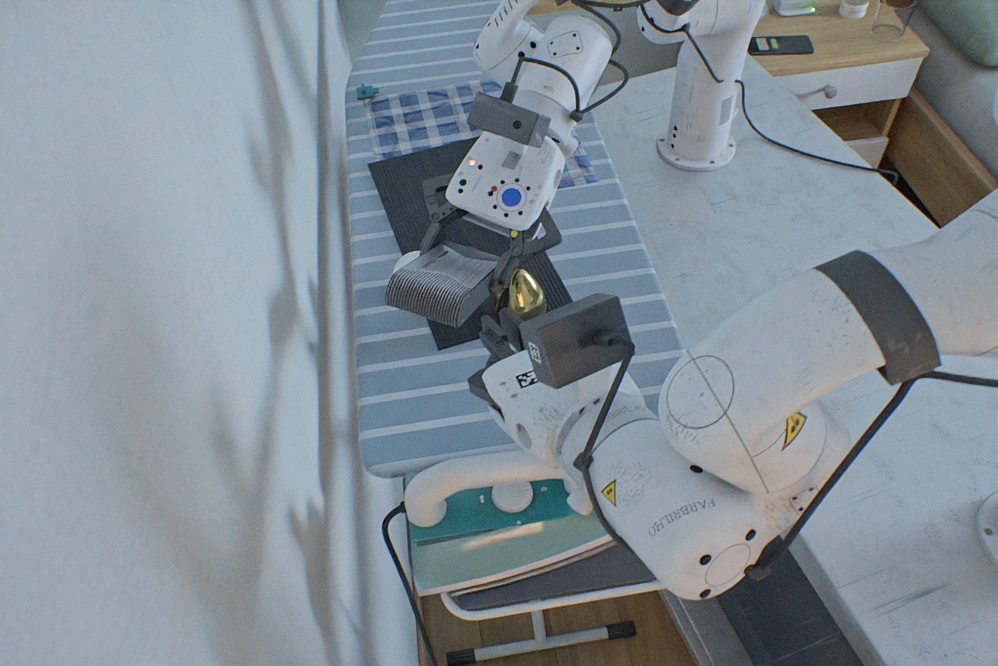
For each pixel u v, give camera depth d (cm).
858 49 183.5
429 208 82.6
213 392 52.8
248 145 74.2
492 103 73.5
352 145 117.5
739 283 109.4
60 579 30.8
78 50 40.0
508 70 87.8
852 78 185.4
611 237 102.2
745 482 45.2
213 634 46.0
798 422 43.2
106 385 37.3
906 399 95.9
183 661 41.2
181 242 51.1
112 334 38.8
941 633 78.1
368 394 88.0
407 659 131.7
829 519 86.4
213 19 68.4
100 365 37.0
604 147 114.6
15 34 33.9
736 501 46.6
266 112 85.1
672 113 122.9
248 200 70.9
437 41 135.2
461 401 86.7
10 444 28.9
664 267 112.0
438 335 92.5
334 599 81.1
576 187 108.9
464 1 143.7
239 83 74.5
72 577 31.7
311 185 108.2
